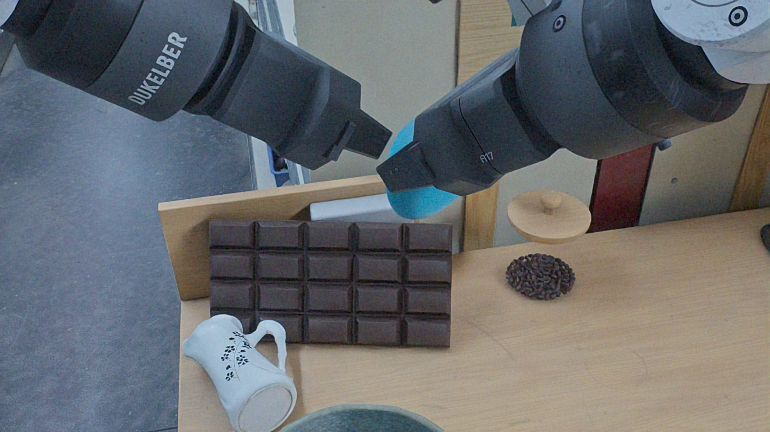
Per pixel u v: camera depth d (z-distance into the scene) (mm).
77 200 2609
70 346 2055
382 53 846
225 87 383
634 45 318
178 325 2108
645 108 333
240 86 377
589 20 337
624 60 324
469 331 878
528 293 913
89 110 3129
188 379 830
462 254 991
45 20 331
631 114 339
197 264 903
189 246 885
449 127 413
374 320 850
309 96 396
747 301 908
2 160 2829
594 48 334
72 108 3146
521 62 372
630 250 989
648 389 804
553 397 798
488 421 775
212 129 2981
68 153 2859
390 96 880
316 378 826
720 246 992
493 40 857
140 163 2792
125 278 2274
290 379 758
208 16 359
